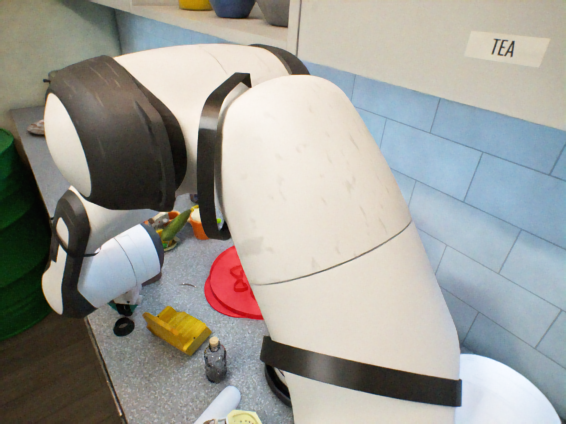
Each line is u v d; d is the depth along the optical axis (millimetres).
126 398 616
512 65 254
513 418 238
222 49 261
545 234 560
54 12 1773
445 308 202
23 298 1702
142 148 200
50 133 212
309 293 178
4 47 1715
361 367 172
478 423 233
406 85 324
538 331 612
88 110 196
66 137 204
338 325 176
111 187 211
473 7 263
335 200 174
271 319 201
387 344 175
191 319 756
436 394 177
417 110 671
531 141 538
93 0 1048
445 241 704
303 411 201
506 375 270
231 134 189
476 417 237
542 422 245
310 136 177
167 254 941
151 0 829
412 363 177
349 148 182
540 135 527
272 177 178
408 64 317
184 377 654
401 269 181
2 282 1598
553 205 540
